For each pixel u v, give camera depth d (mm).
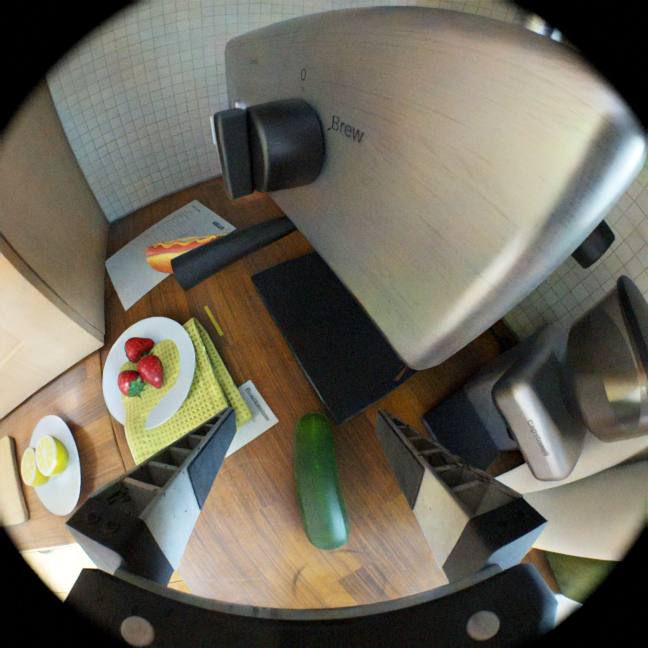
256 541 186
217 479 215
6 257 85
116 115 220
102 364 253
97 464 189
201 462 71
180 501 52
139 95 218
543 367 141
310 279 330
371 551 189
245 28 200
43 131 106
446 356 78
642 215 84
